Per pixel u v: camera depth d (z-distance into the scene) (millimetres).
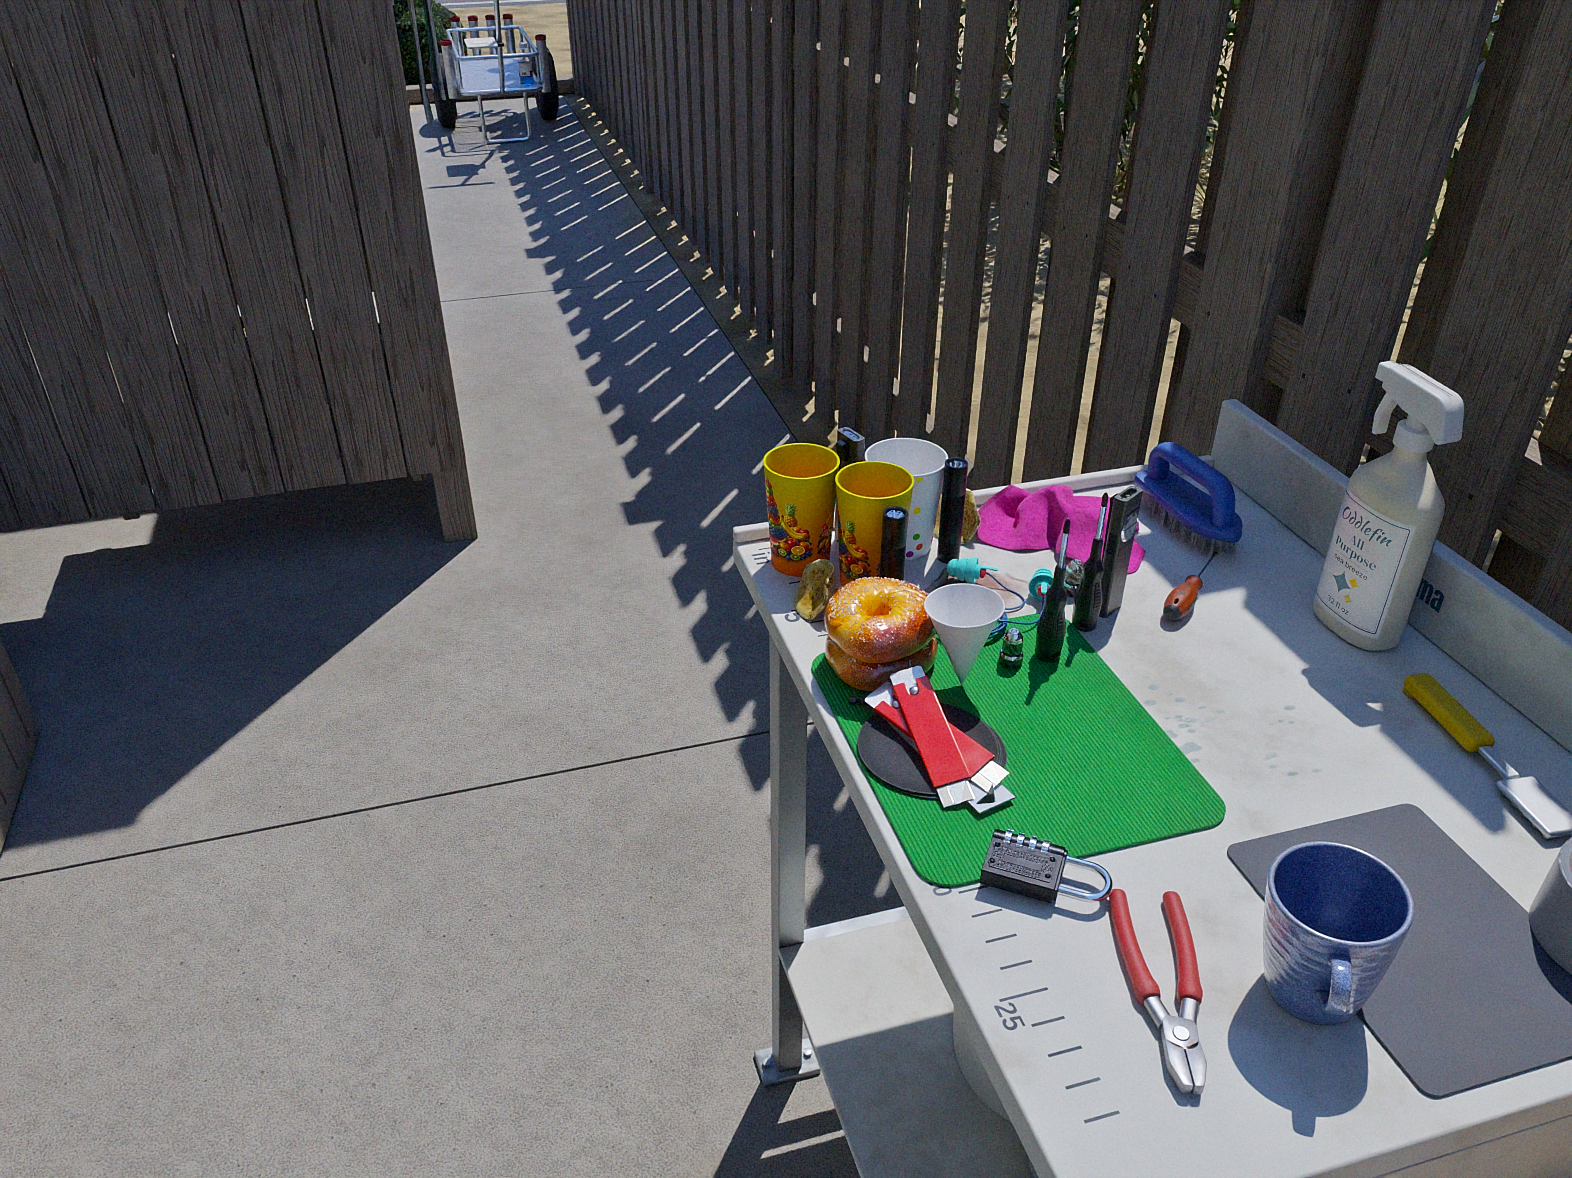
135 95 2420
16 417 2684
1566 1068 819
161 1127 1787
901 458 1365
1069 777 1053
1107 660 1198
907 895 963
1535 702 1107
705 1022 1932
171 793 2376
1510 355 1260
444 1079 1850
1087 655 1199
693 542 3143
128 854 2244
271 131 2522
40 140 2416
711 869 2202
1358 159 1419
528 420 3744
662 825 2295
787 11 3360
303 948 2059
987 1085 1459
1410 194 1353
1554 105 1167
